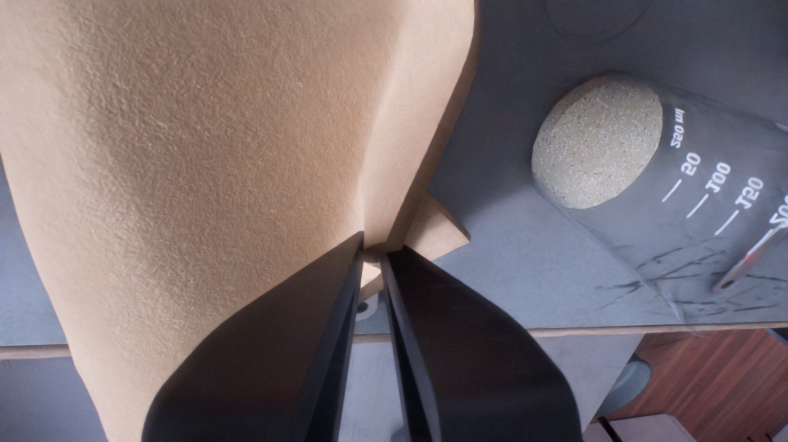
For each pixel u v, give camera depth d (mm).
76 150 96
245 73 108
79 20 83
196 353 65
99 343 129
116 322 126
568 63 186
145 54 92
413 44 122
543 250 243
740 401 2894
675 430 2525
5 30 84
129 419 146
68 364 351
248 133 117
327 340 76
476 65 108
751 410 3042
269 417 55
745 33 204
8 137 97
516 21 169
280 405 56
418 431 90
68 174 99
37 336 182
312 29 111
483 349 67
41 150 96
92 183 100
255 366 63
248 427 55
